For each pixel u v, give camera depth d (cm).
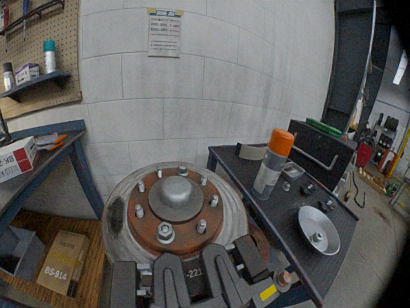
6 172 14.4
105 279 55.2
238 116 67.4
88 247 56.2
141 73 48.7
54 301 22.1
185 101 58.3
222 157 53.1
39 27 22.9
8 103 29.9
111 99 50.5
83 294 32.5
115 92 49.6
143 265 12.9
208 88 57.4
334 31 42.6
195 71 52.7
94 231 67.6
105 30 36.4
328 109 81.6
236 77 57.0
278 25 44.4
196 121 63.9
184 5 37.7
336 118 72.6
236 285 9.3
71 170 60.3
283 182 37.1
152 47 44.1
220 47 49.0
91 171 63.7
